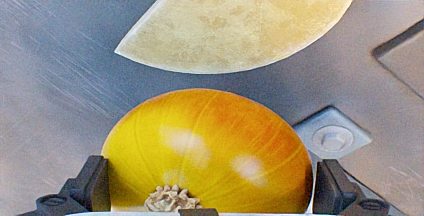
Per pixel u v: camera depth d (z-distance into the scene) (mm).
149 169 219
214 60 277
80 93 341
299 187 222
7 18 312
